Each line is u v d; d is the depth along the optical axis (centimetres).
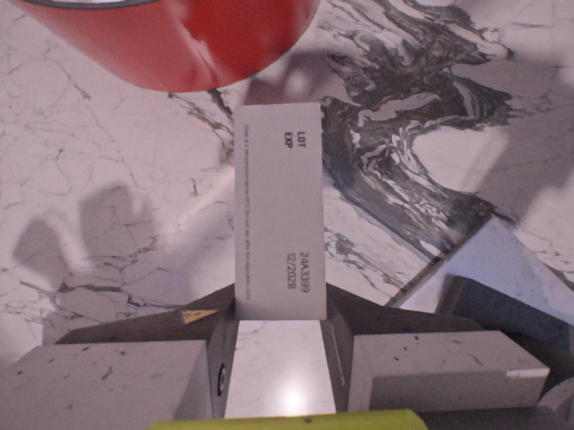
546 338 19.6
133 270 24.3
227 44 19.1
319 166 8.9
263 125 9.1
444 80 24.1
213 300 8.3
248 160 9.0
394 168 23.8
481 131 23.6
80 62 26.1
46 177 25.4
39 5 14.6
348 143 24.2
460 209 23.2
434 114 24.0
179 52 18.6
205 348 5.3
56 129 25.7
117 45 17.5
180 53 18.7
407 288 23.0
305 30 25.2
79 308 24.3
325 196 23.9
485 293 20.1
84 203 25.0
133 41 17.0
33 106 26.0
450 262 21.8
